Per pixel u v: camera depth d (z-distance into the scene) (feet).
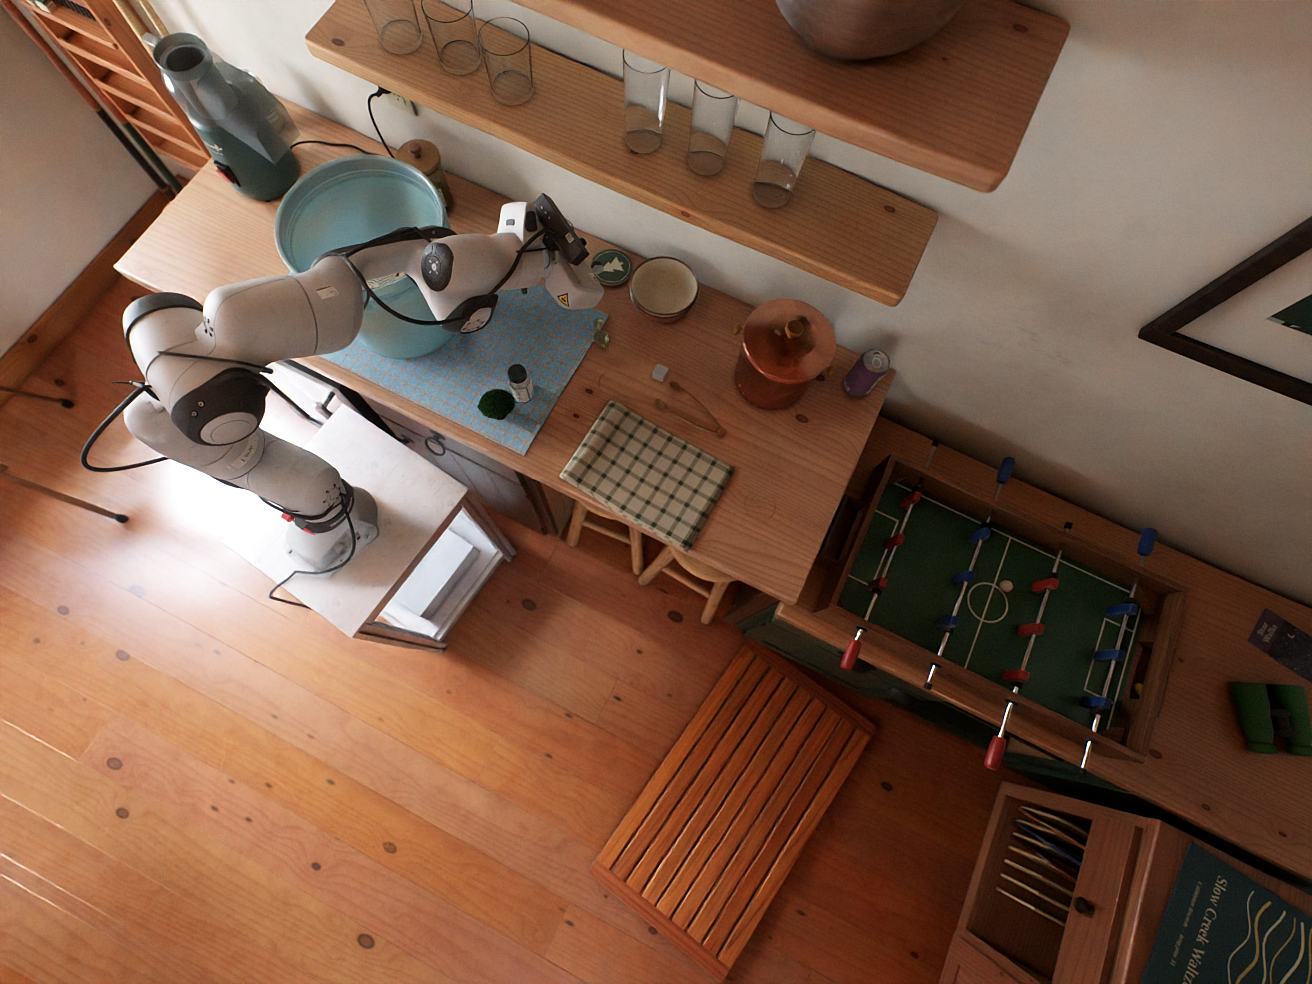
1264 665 4.749
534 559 7.281
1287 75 2.307
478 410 4.502
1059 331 3.704
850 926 6.327
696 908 6.248
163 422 2.798
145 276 4.747
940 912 6.384
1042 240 3.249
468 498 5.008
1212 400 3.651
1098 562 4.662
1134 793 4.545
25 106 6.627
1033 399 4.305
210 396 2.590
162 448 2.884
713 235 4.345
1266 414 3.577
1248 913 4.417
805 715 6.786
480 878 6.359
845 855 6.505
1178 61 2.396
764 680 6.878
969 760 6.794
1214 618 4.837
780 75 2.293
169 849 6.364
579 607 7.143
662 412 4.549
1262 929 4.393
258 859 6.356
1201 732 4.602
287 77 4.995
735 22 2.358
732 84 2.336
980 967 5.516
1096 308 3.456
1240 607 4.867
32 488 6.373
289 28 4.488
